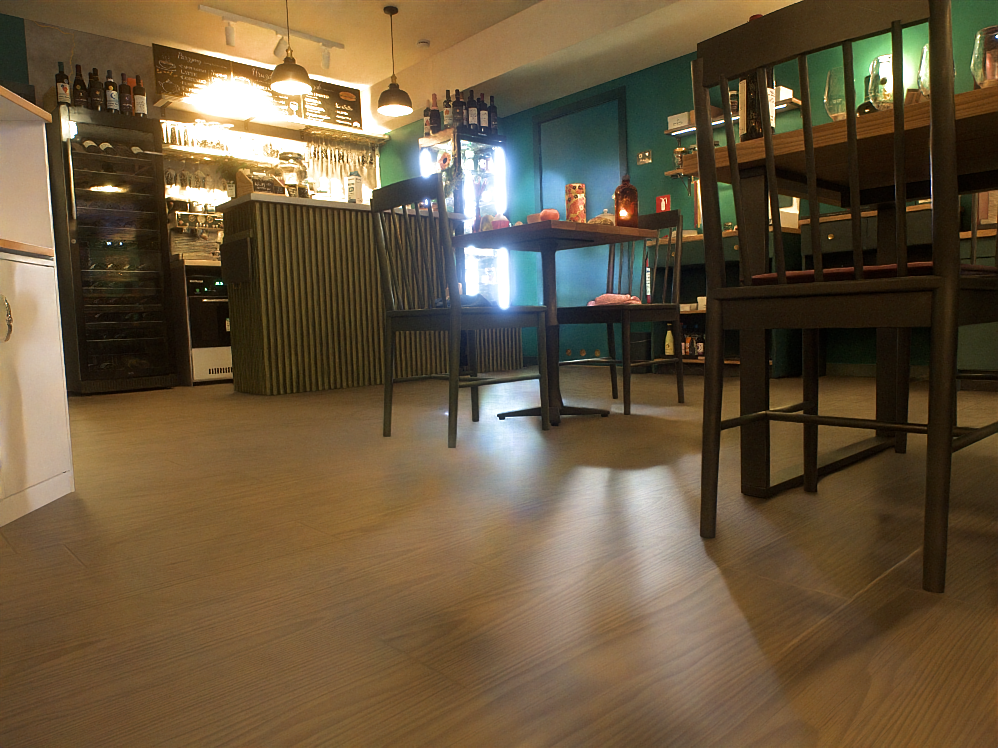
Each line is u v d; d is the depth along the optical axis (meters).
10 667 0.871
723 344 1.272
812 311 1.144
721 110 4.628
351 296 4.515
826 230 3.915
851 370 4.169
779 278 1.187
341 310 4.469
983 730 0.676
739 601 0.996
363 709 0.749
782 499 1.522
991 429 1.154
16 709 0.773
